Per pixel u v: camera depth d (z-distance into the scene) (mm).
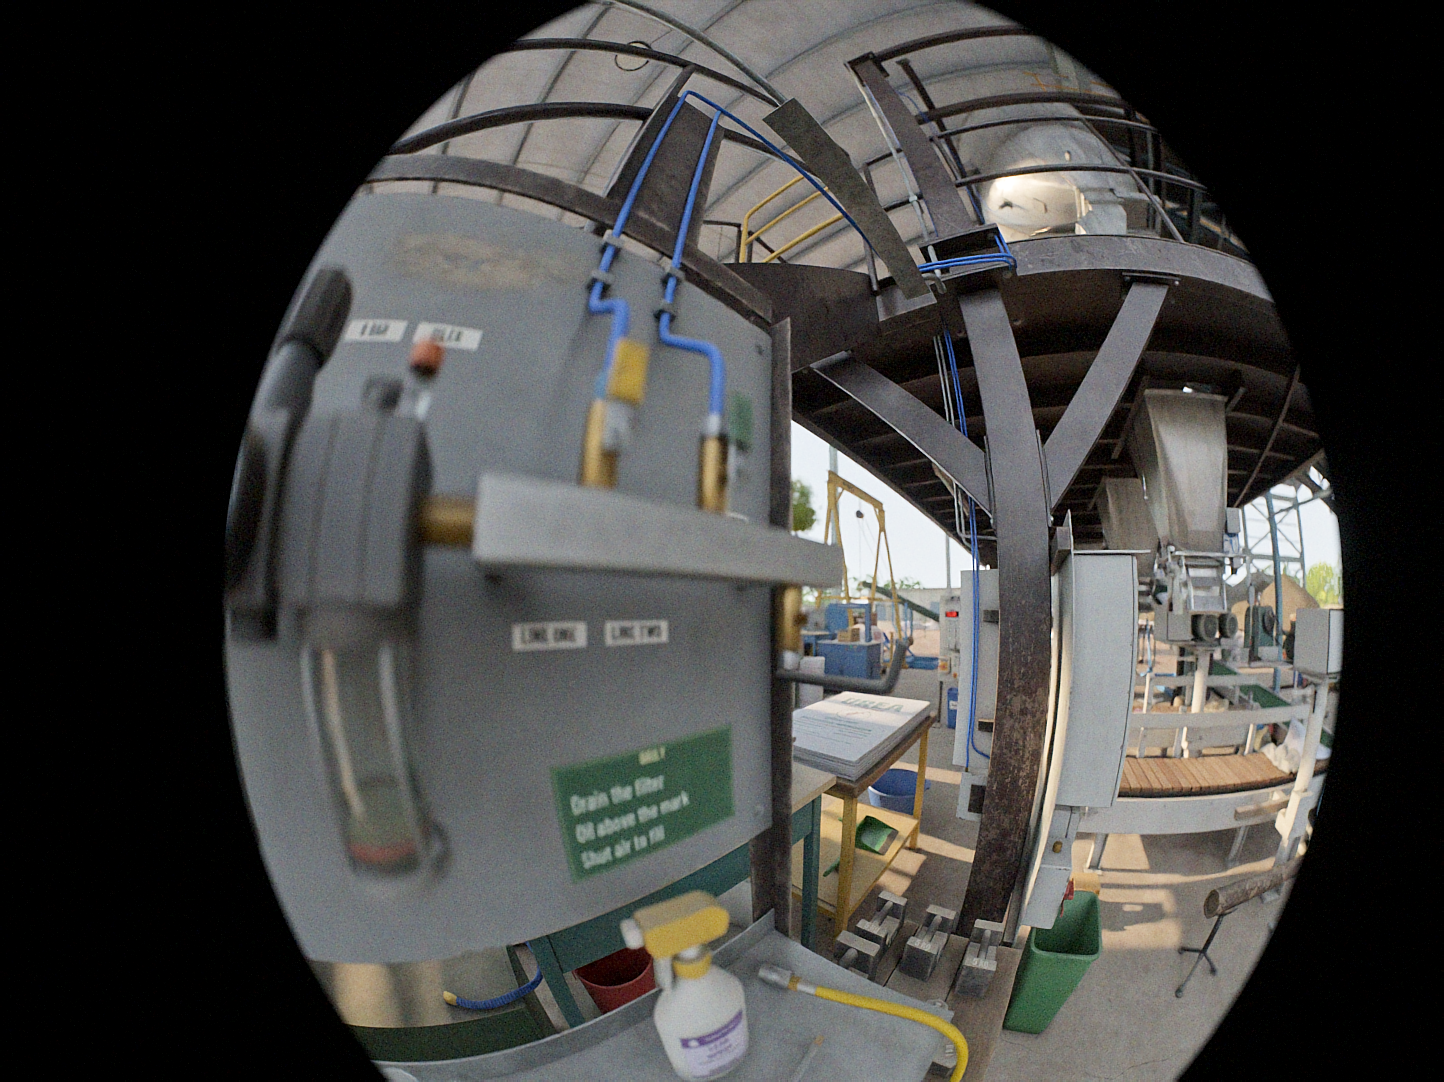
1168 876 754
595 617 260
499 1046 235
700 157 274
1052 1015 482
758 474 406
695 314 320
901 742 1470
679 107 216
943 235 721
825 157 386
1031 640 749
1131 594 490
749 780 397
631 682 286
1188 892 557
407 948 84
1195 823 718
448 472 158
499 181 105
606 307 176
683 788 324
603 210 205
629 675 284
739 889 1142
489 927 155
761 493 411
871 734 1396
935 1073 278
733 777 378
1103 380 571
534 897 194
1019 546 766
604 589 266
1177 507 934
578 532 140
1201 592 900
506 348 176
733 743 378
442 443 150
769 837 432
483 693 186
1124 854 1125
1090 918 620
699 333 327
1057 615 838
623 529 158
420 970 223
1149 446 1049
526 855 197
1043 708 722
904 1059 199
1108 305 648
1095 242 426
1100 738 531
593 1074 153
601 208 202
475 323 148
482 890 160
